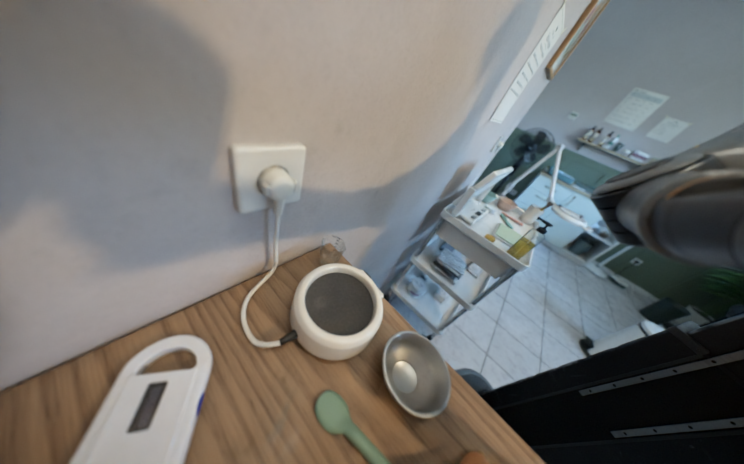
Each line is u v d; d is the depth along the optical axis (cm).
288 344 27.7
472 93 49.0
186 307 27.8
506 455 26.1
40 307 16.8
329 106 24.0
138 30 12.0
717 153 22.1
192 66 14.4
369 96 27.3
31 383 19.0
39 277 15.6
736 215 12.1
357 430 22.5
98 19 10.9
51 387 19.2
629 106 234.9
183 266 23.6
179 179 18.0
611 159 255.7
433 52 30.7
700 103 207.0
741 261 12.5
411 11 23.8
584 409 54.7
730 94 195.9
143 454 17.2
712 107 203.6
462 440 25.8
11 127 11.1
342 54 21.2
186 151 17.1
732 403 37.2
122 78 12.6
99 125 13.1
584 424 54.5
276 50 17.1
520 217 114.0
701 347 40.2
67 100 11.8
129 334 23.6
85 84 11.9
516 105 86.5
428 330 133.3
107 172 14.7
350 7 19.0
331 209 37.6
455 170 82.6
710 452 38.8
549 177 261.6
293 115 21.6
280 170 22.7
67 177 13.5
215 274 27.8
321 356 26.3
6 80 10.2
